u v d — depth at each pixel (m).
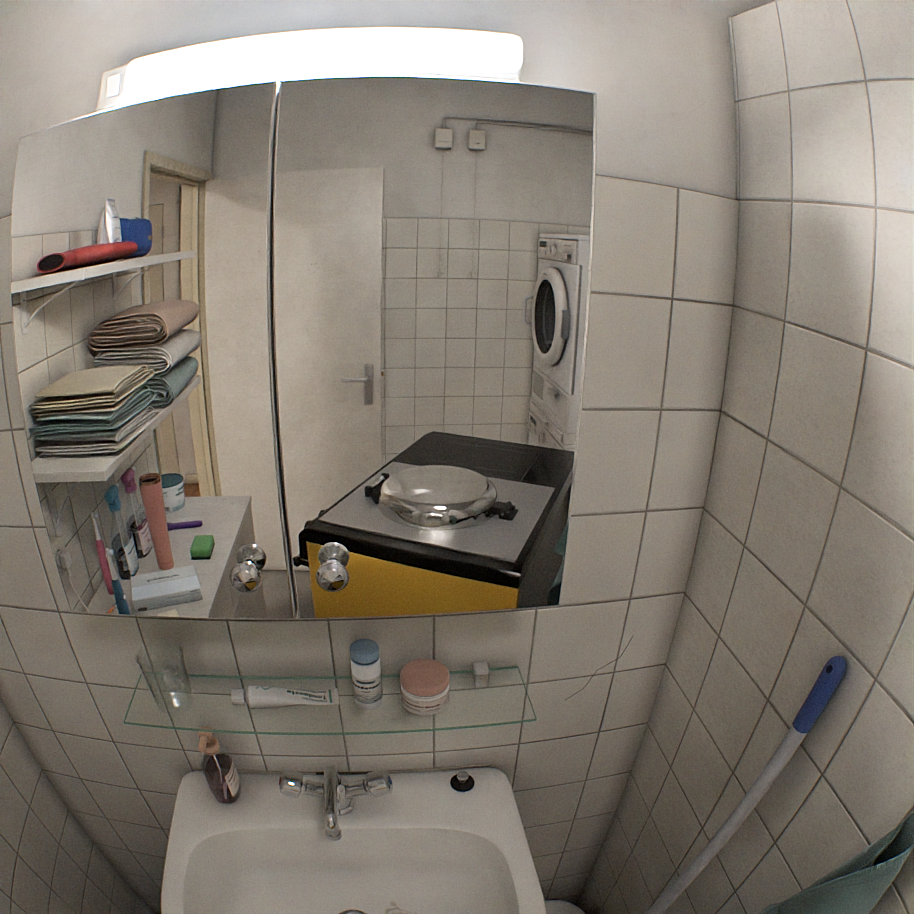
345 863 0.858
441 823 0.856
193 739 0.879
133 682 0.819
